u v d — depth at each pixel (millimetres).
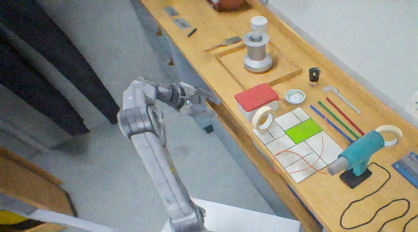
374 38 1105
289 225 1160
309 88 1359
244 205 2000
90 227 817
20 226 1789
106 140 2293
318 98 1321
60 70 1707
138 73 2381
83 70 1750
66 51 1668
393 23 1012
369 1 1053
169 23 1619
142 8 1806
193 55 1471
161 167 627
